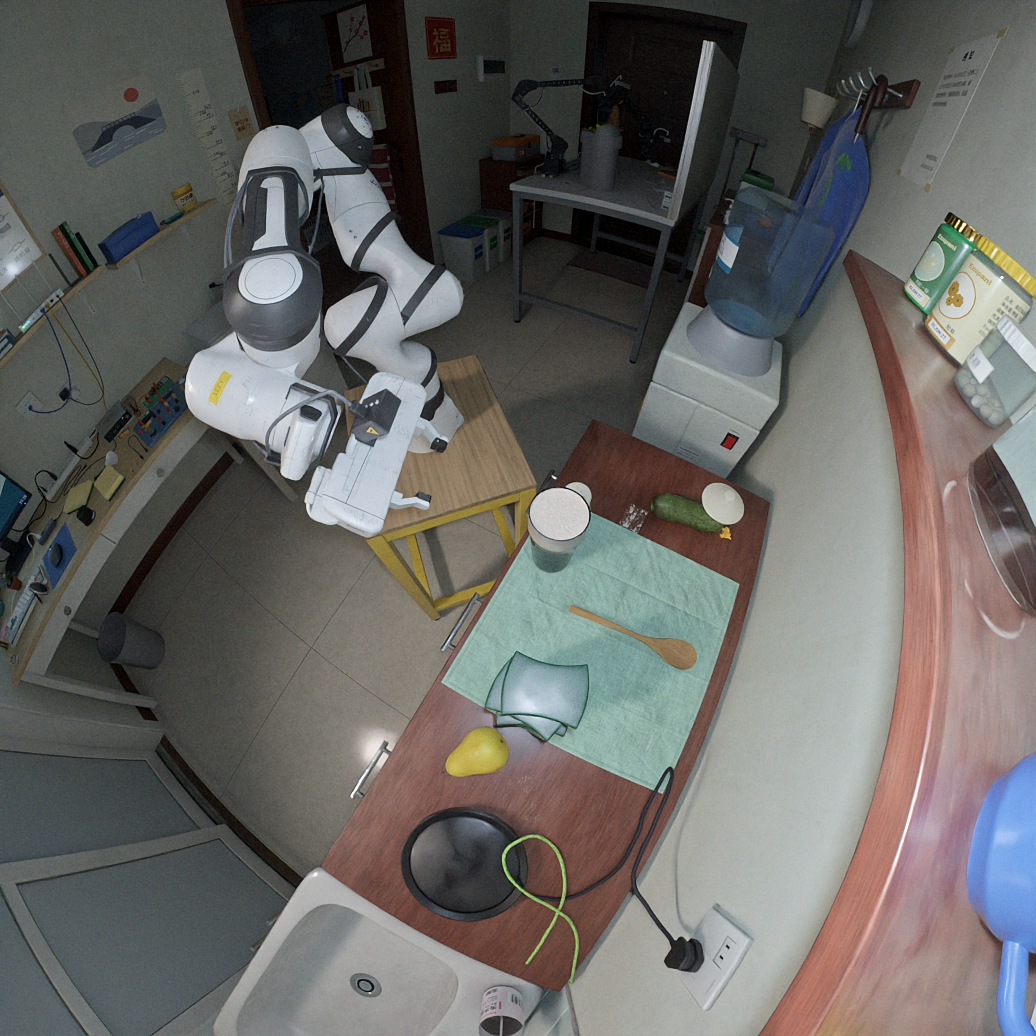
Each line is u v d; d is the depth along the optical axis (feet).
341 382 5.830
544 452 5.976
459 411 3.073
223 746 3.778
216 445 5.491
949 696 0.261
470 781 1.601
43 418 2.512
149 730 3.459
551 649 1.911
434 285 1.903
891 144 1.241
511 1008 0.920
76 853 1.188
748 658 1.818
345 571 5.026
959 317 0.535
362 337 1.880
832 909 0.212
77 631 3.643
